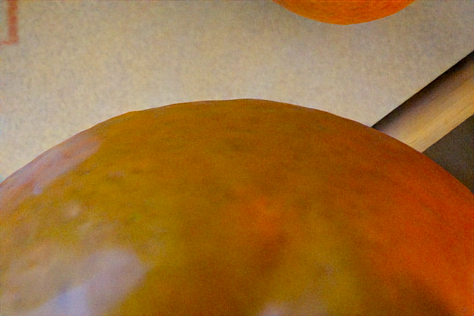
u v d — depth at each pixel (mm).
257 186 116
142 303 110
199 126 126
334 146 124
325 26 427
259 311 111
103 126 132
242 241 112
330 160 121
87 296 111
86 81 417
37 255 116
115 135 128
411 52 431
